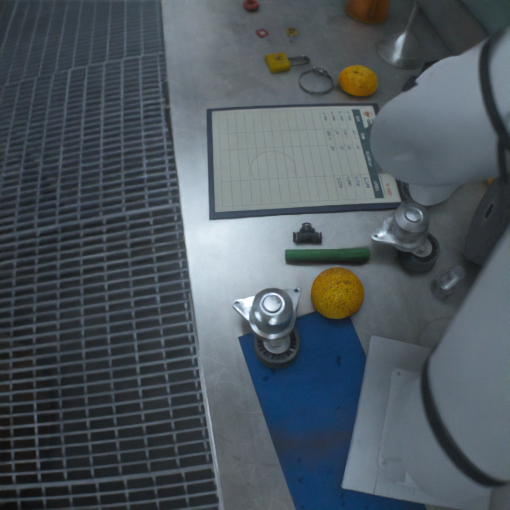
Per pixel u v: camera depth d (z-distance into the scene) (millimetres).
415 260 581
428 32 847
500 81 199
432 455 207
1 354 2894
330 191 648
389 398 503
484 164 228
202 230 623
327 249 594
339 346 548
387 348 535
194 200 645
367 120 714
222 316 567
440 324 562
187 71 773
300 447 493
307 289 584
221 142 688
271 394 522
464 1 751
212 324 562
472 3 728
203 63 783
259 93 746
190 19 850
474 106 209
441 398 188
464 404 167
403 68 785
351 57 797
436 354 204
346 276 555
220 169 664
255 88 752
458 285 587
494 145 212
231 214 630
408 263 588
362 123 710
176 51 801
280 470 482
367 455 478
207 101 737
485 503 446
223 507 464
